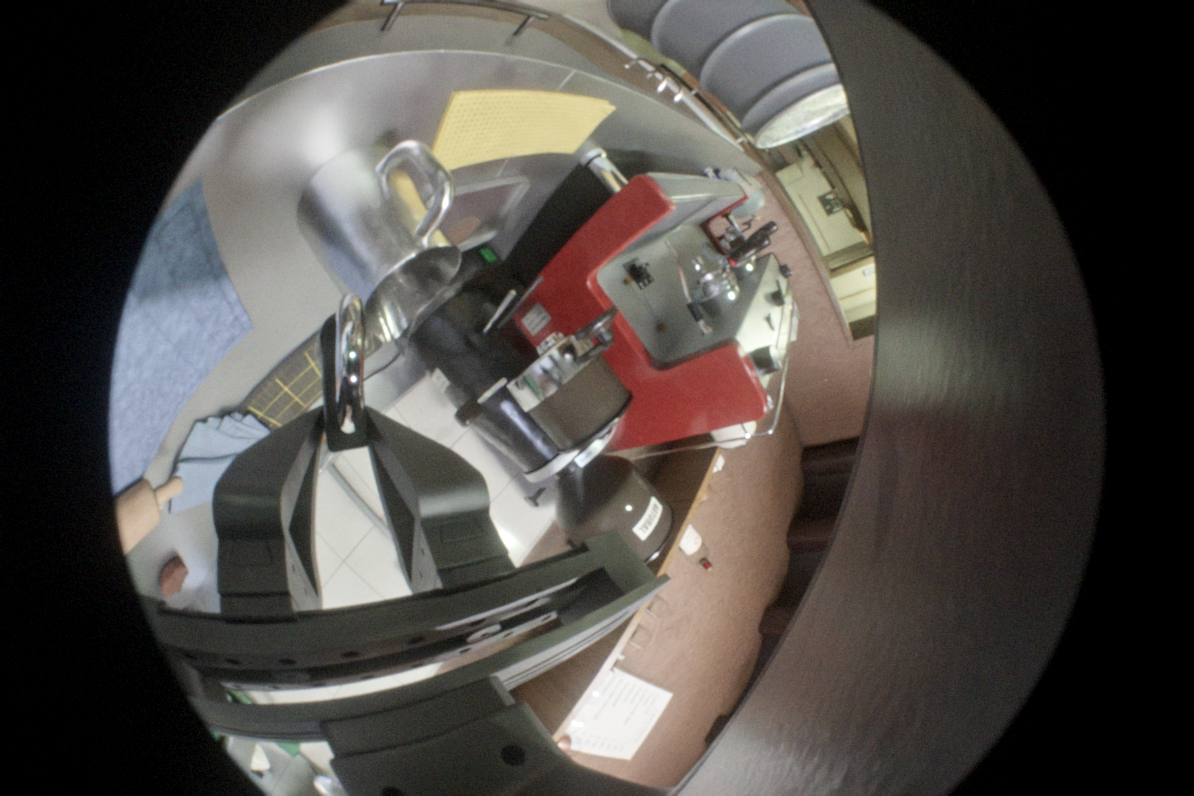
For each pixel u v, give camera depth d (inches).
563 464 18.88
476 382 16.25
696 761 33.86
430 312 14.43
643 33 17.48
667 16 11.98
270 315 5.59
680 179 14.42
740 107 22.18
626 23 16.35
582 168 13.47
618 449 27.01
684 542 32.34
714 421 19.25
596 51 9.50
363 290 4.80
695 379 17.95
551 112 7.25
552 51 5.87
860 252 125.57
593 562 3.20
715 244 34.72
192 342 2.28
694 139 16.66
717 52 14.91
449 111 4.61
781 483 67.35
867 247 120.43
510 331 17.26
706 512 44.89
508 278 25.69
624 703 28.05
